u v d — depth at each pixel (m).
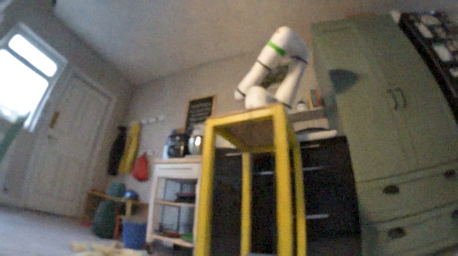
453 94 0.789
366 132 1.020
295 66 1.061
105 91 2.610
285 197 0.521
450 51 0.850
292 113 1.693
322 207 0.913
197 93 2.540
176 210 1.692
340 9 1.820
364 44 1.309
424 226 0.623
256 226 0.988
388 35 1.267
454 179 0.639
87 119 2.320
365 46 1.296
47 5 0.884
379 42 1.271
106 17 1.910
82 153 2.150
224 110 2.230
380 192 0.830
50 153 1.677
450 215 0.566
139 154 2.403
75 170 1.990
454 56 0.821
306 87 1.984
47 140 1.661
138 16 1.973
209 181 0.675
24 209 1.136
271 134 0.934
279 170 0.570
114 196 1.847
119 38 2.256
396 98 1.019
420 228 0.630
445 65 0.836
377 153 0.936
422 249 0.563
